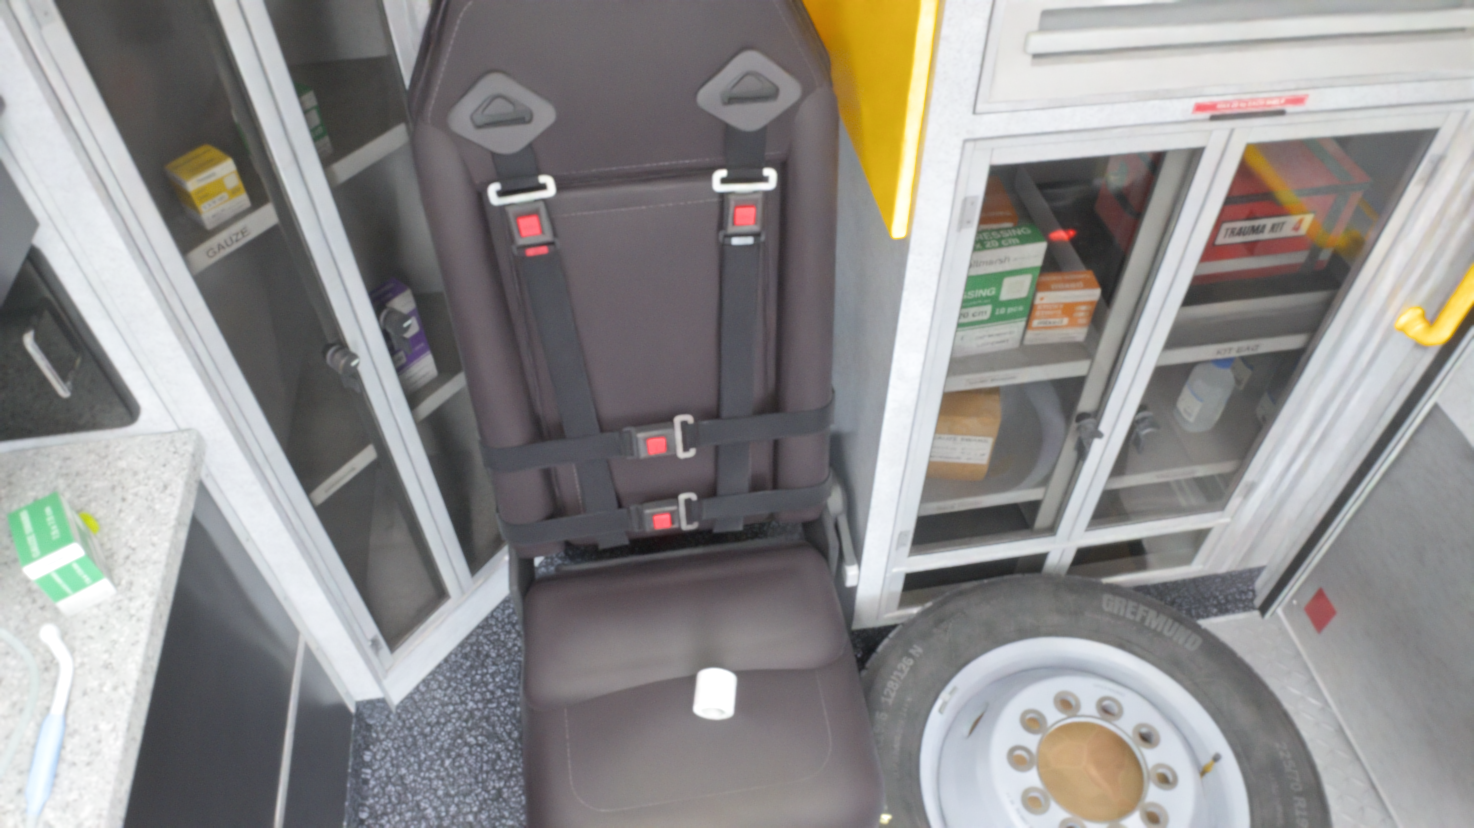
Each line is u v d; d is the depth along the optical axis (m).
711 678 1.399
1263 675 1.977
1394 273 1.449
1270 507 1.888
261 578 1.492
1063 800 1.816
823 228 1.270
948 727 1.745
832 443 1.931
